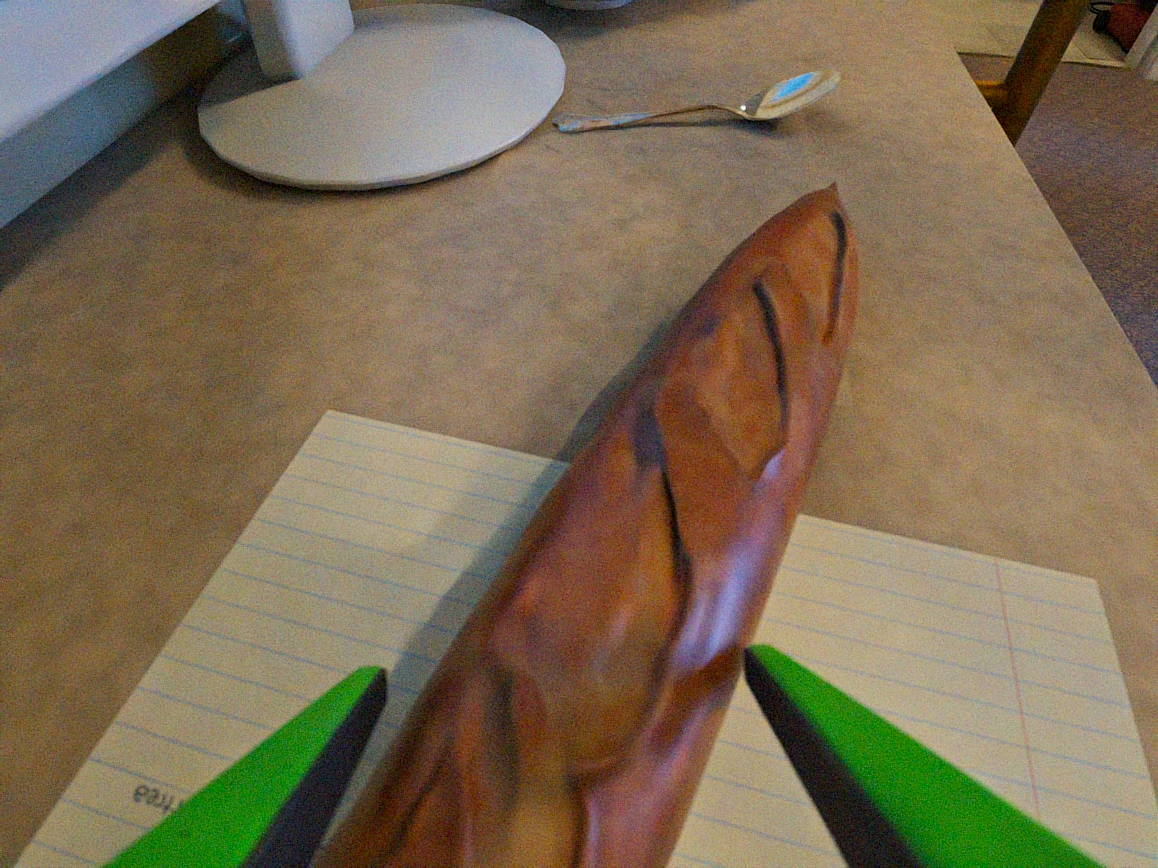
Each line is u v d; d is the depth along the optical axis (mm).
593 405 196
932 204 275
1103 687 144
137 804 125
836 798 81
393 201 268
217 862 67
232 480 175
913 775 77
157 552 161
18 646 145
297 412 192
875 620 153
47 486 173
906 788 75
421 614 152
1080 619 154
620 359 209
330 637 148
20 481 174
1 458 178
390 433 187
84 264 236
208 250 243
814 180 286
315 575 157
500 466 180
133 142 296
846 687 143
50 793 126
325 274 235
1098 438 192
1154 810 128
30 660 143
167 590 154
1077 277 244
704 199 274
